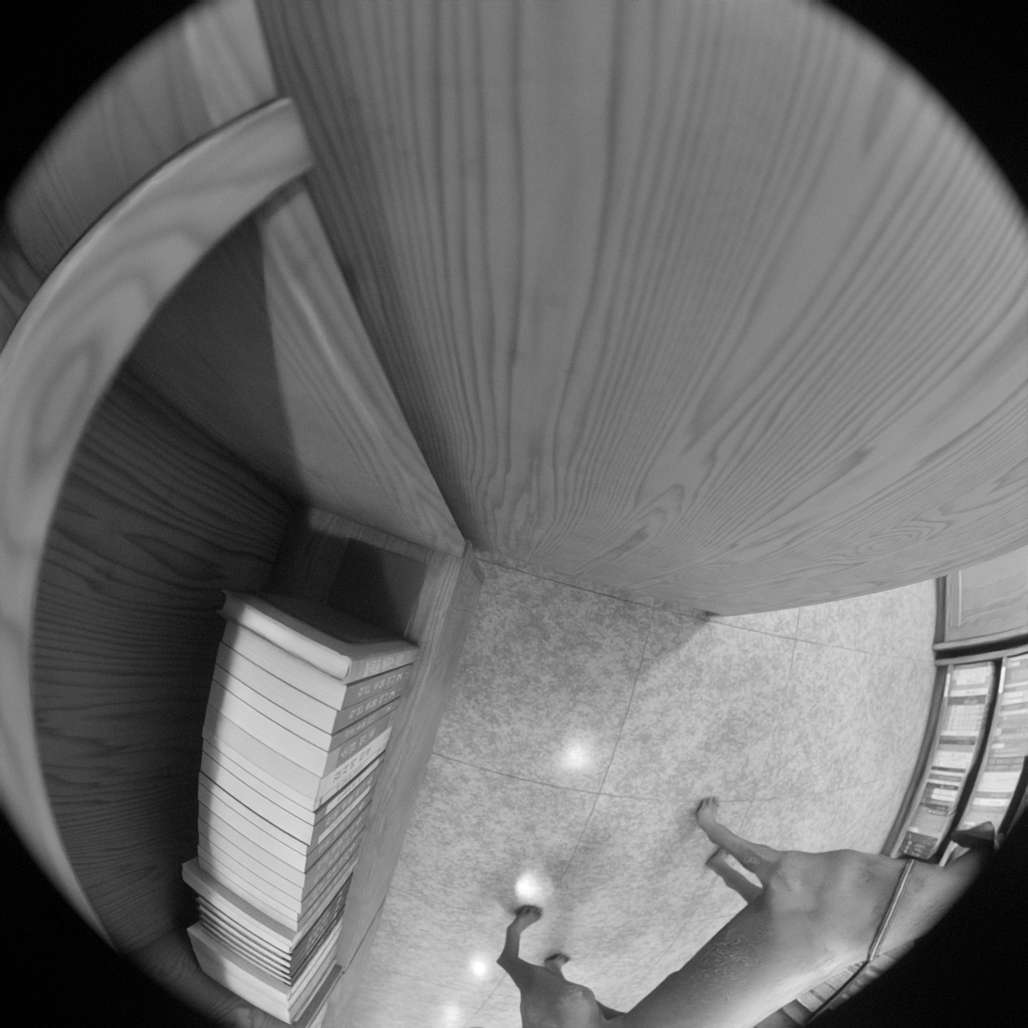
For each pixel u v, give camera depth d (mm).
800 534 253
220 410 181
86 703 123
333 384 118
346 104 62
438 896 528
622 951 435
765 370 130
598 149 73
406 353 203
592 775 651
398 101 63
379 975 370
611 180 82
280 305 80
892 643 701
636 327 139
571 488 321
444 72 53
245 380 131
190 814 226
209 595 304
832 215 56
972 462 87
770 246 80
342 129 72
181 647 261
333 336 97
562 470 293
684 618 762
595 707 703
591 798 631
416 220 114
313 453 206
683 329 131
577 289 131
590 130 67
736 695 698
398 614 400
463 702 706
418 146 81
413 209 109
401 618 398
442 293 151
